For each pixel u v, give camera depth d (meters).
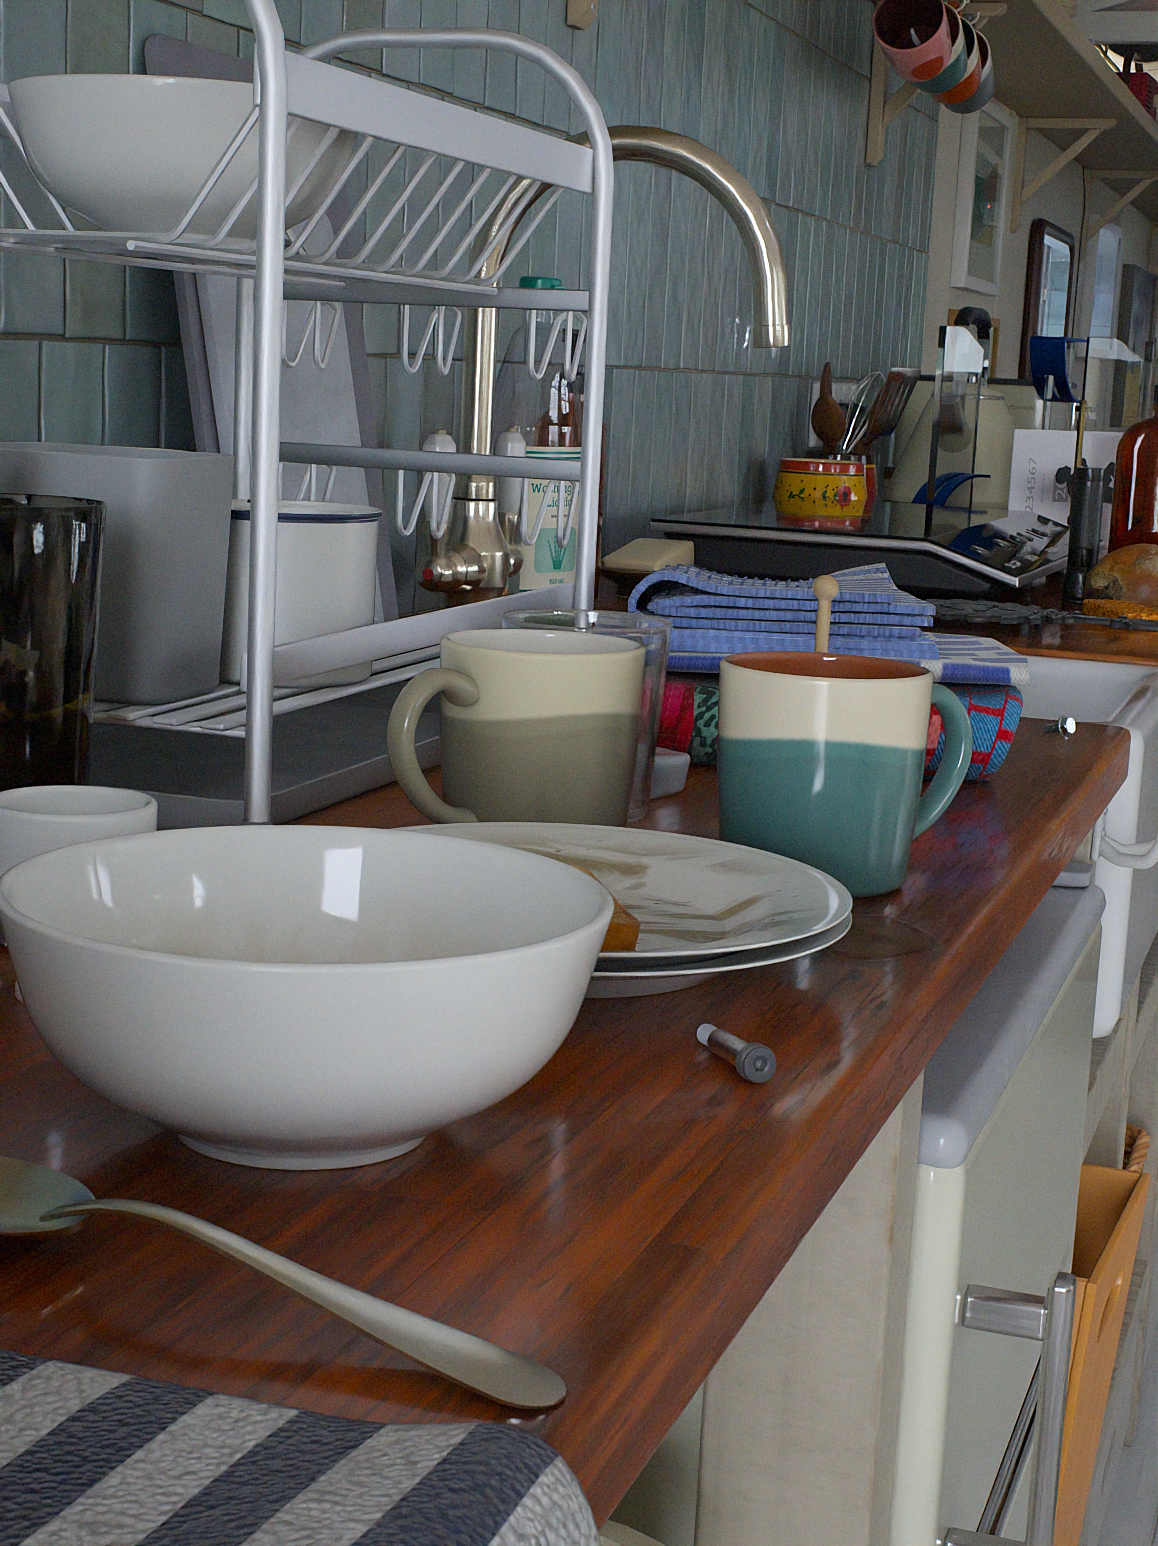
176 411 1.438
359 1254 0.524
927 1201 0.911
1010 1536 1.215
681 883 0.844
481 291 1.264
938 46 2.695
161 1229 0.533
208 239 0.964
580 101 1.248
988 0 3.073
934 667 1.188
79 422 1.332
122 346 1.371
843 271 3.115
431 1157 0.590
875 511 2.446
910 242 3.512
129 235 0.936
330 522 1.031
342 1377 0.460
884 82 3.144
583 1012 0.729
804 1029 0.722
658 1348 0.494
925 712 0.906
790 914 0.779
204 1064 0.531
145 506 0.949
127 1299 0.493
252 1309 0.491
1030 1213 1.148
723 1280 0.544
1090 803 1.218
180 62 1.377
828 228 3.004
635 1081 0.661
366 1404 0.449
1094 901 1.320
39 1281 0.500
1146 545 2.145
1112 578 2.129
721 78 2.479
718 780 0.926
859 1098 0.683
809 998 0.758
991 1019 1.052
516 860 0.651
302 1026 0.525
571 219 2.080
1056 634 1.922
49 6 1.259
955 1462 0.974
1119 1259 1.586
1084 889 1.335
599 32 2.100
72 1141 0.589
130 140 0.971
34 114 0.991
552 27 1.985
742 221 1.669
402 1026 0.531
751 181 2.634
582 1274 0.518
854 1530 0.877
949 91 2.923
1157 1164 2.373
